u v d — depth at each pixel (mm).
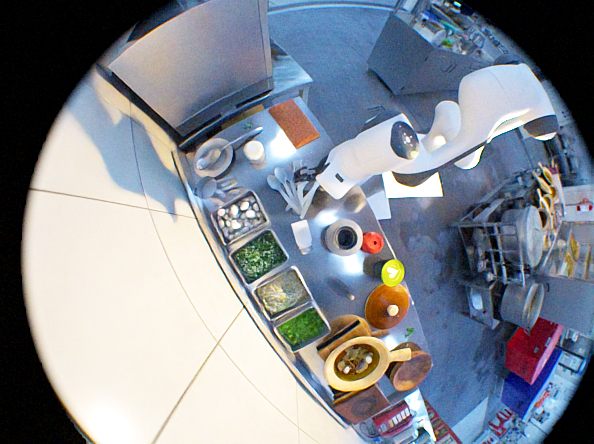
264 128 560
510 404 1463
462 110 221
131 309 166
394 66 1063
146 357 152
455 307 1705
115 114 185
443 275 1648
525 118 158
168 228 341
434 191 801
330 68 1355
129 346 135
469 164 436
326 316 636
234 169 564
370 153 284
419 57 791
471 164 433
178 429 122
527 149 1755
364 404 610
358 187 611
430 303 1657
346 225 533
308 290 588
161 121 442
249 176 572
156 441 85
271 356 518
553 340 1024
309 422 430
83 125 96
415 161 329
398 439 740
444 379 1811
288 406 402
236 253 562
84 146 110
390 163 279
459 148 269
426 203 1566
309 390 583
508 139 1667
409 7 1144
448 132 437
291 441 293
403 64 971
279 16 1166
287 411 379
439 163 315
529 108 113
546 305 836
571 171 1403
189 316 286
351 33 1305
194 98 394
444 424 1135
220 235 531
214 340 318
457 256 1652
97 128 135
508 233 964
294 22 1211
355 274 634
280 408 364
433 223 1589
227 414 215
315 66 1338
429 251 1607
